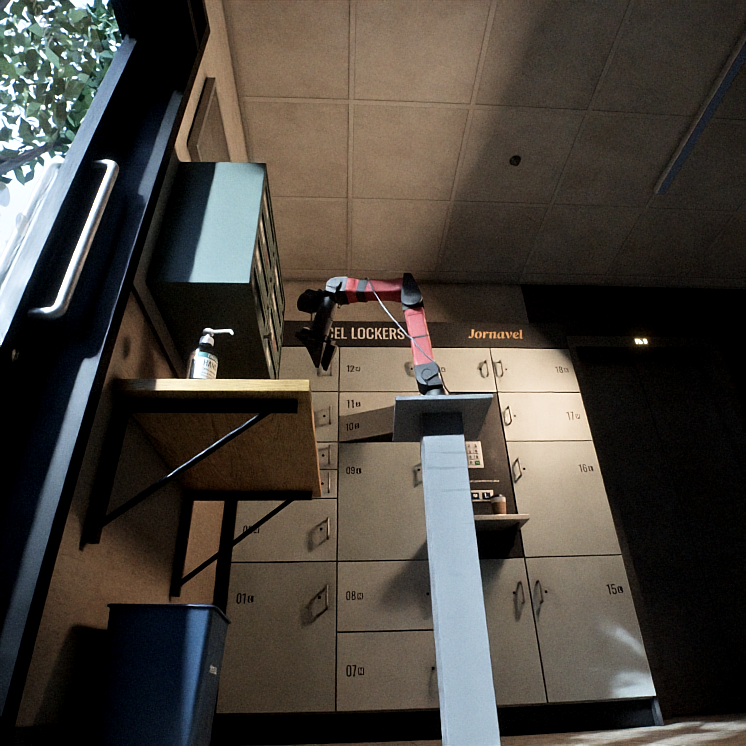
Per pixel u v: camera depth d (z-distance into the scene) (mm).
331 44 2332
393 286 1608
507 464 2480
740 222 3295
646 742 1406
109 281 1246
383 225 3243
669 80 2508
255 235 1504
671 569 2853
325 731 1911
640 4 2218
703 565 2874
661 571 2845
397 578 2173
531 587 2183
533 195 3082
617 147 2821
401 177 2950
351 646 2027
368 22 2259
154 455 1465
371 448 2478
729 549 2929
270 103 2556
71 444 1022
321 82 2477
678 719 2262
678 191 3080
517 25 2285
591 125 2707
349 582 2154
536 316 3589
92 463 1098
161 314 1507
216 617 1110
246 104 2555
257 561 2176
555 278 3699
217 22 2093
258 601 2093
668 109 2637
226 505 2363
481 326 2906
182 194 1579
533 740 1686
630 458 3200
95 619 1101
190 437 1410
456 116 2648
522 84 2515
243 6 2184
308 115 2617
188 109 1741
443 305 3591
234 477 1660
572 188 3046
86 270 1260
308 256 3445
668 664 2596
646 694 1991
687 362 3616
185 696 985
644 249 3480
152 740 944
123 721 951
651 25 2292
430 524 1187
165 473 1556
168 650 1018
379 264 3529
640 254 3519
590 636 2093
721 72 2464
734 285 3813
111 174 1347
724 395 3355
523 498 2389
